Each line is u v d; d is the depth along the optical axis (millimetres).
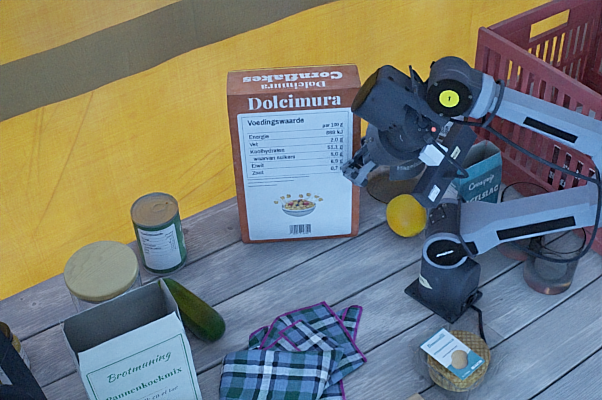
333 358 1067
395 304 1174
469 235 1056
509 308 1161
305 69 1124
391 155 1020
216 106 1289
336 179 1195
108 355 865
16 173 1136
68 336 910
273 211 1230
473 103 931
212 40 1195
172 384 954
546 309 1157
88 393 883
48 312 1168
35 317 1161
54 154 1158
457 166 970
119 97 1171
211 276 1223
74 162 1187
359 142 1152
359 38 1388
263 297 1188
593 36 1460
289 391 1026
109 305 910
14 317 1160
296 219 1244
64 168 1183
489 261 1235
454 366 1018
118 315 935
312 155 1160
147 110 1216
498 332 1128
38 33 1014
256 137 1132
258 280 1215
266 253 1259
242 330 1141
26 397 692
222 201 1421
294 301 1181
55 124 1129
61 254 1274
